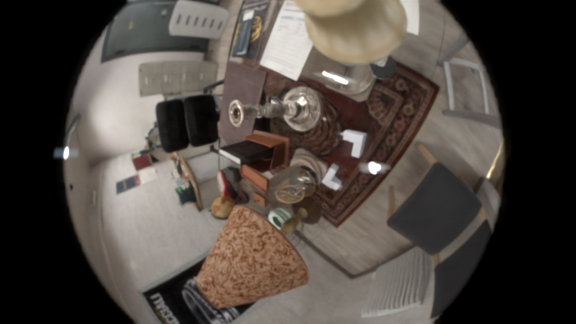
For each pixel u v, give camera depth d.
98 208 0.821
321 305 1.096
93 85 0.643
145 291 0.593
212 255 0.293
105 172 1.271
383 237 1.095
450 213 0.365
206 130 1.203
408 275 0.624
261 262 0.271
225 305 0.221
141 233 1.070
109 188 1.162
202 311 0.750
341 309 0.989
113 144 1.478
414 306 0.310
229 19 1.502
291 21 0.369
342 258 1.512
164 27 1.182
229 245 0.298
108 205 0.993
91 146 1.013
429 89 0.580
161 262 0.964
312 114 0.413
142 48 1.130
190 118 1.069
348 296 1.129
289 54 0.426
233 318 0.802
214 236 1.487
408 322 0.248
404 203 0.553
